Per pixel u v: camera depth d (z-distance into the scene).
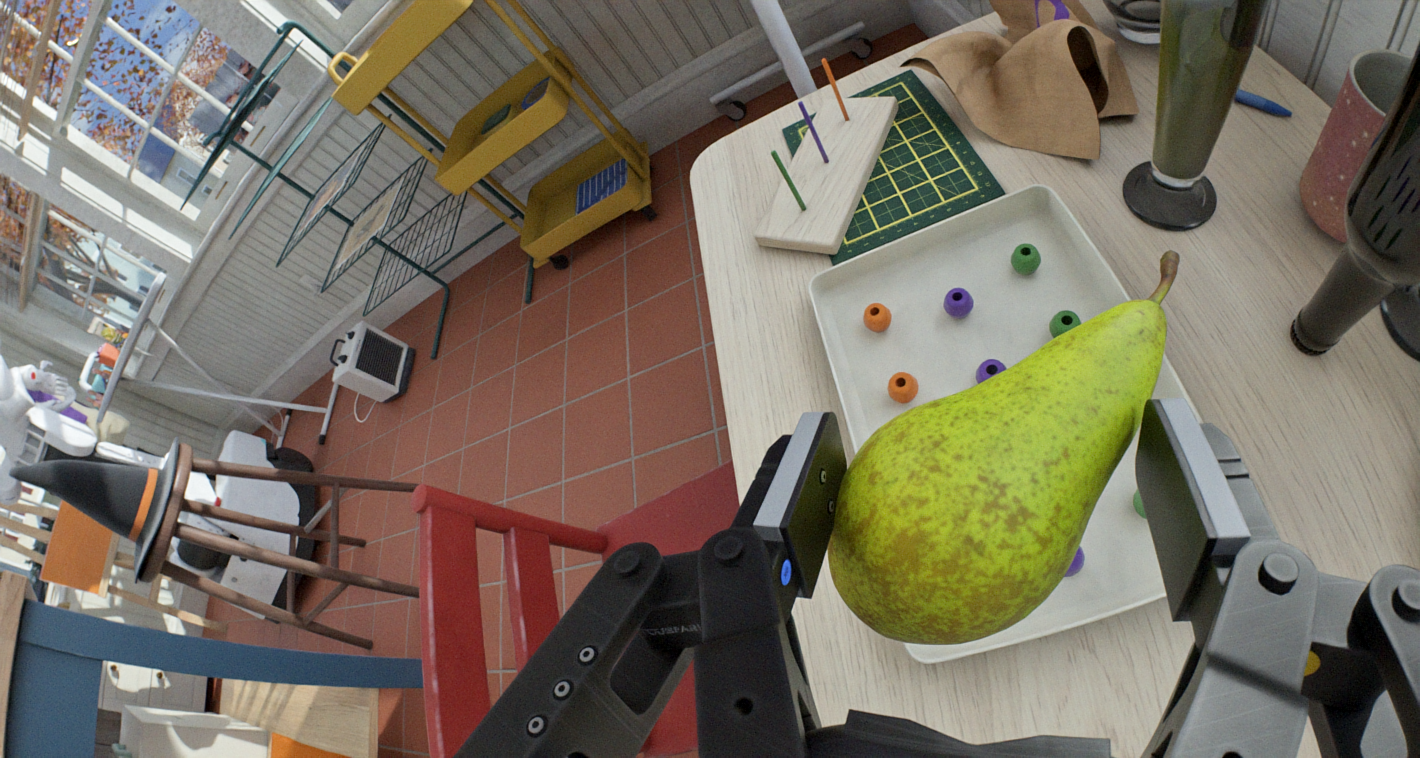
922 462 0.095
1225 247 0.230
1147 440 0.083
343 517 1.546
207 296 1.631
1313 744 0.121
